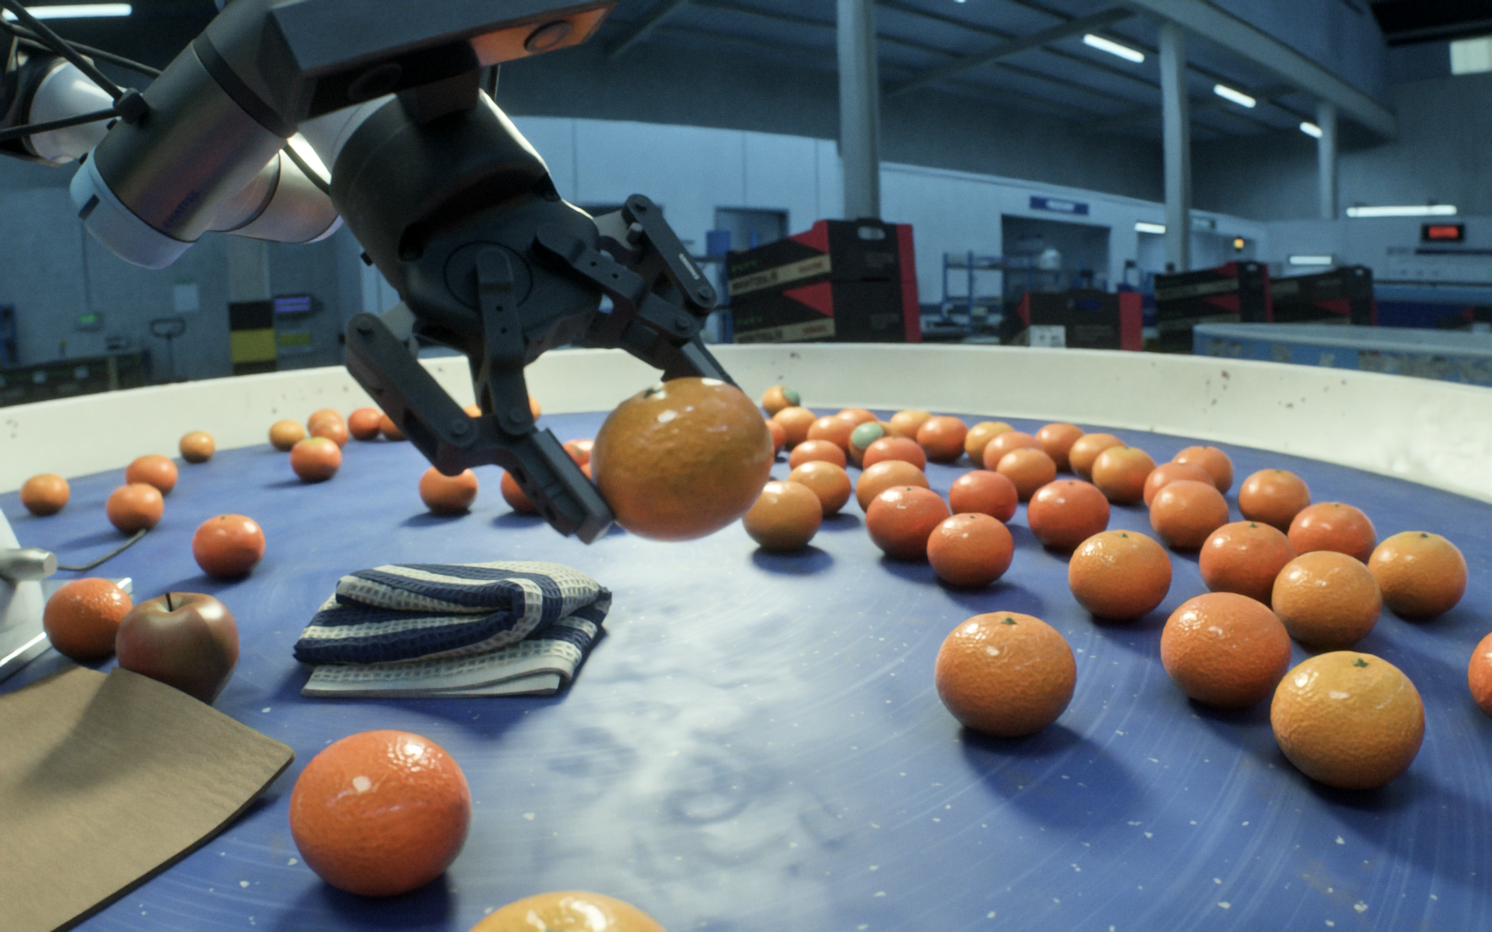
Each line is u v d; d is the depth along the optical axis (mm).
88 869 250
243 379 1349
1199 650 366
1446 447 790
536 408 1424
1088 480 877
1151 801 308
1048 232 14575
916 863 285
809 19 11640
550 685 428
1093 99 16046
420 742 281
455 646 437
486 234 286
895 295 2131
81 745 334
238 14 280
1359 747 273
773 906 266
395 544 722
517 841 302
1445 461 788
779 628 521
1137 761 340
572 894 202
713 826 314
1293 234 9902
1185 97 9958
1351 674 289
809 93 14159
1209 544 516
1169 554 629
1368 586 406
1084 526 627
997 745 366
